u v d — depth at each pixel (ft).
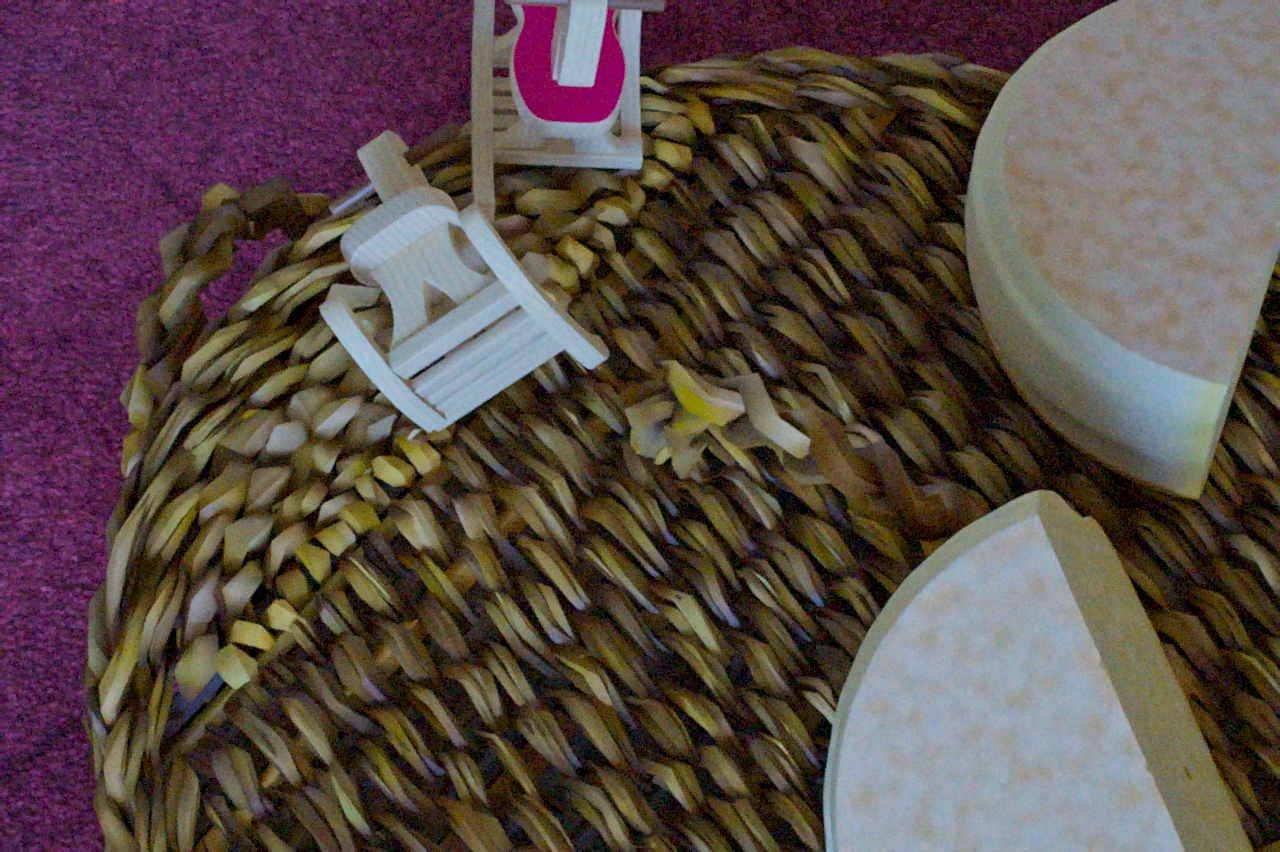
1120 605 2.593
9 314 5.181
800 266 3.128
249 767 2.762
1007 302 2.886
